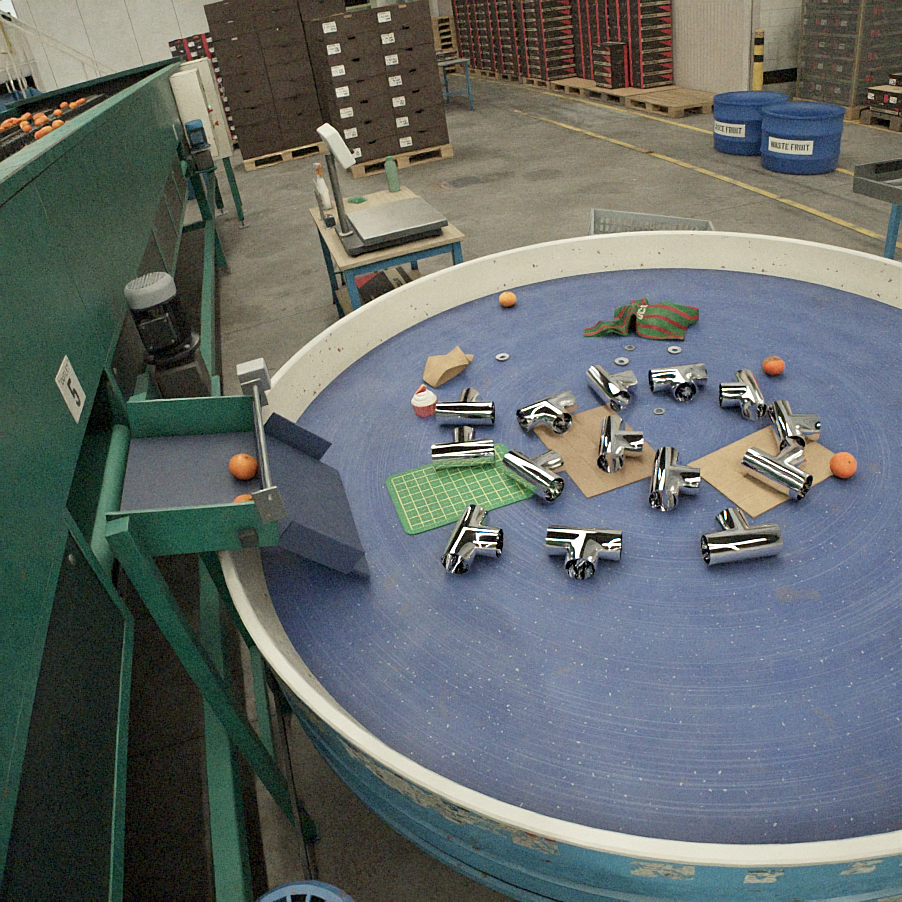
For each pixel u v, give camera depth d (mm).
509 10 11498
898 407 1533
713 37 8270
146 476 1304
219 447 1422
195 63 5661
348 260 3076
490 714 1064
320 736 1100
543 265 2402
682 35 8838
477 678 1125
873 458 1404
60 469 993
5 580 729
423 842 1076
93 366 1299
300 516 1315
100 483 1260
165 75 4218
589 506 1430
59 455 1004
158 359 1647
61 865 640
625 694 1055
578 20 10330
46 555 858
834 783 869
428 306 2296
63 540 928
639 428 1624
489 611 1241
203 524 1127
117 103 2244
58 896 613
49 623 813
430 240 3132
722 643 1100
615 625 1170
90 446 1382
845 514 1286
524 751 1001
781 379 1703
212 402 1433
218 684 1281
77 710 808
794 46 7825
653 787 920
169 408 1410
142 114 2796
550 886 904
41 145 1407
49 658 782
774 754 924
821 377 1684
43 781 669
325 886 675
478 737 1033
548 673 1112
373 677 1156
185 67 5653
